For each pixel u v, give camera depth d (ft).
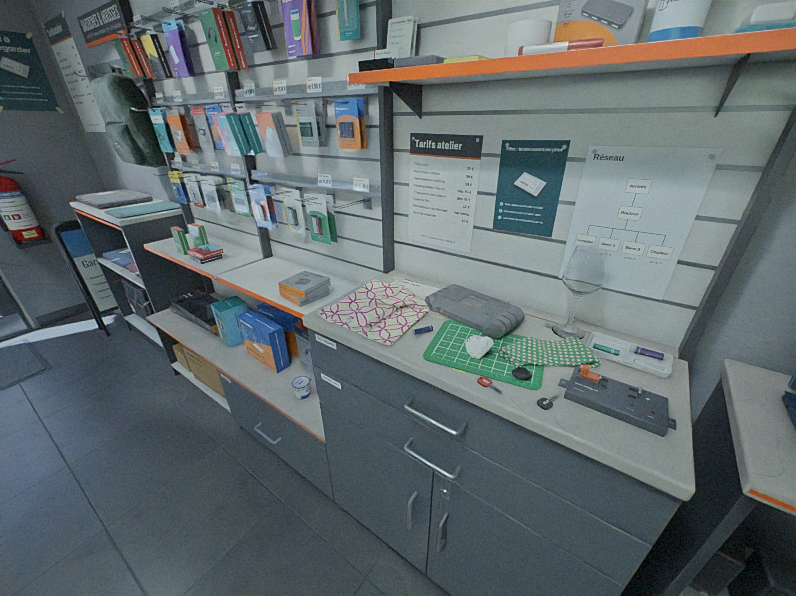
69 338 7.832
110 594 3.593
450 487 2.652
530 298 2.956
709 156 1.965
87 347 7.516
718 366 2.430
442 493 2.740
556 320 2.789
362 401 2.909
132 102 5.110
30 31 6.929
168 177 6.260
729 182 1.965
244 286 4.155
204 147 4.749
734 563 2.214
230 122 3.660
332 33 3.066
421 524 3.149
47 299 8.250
